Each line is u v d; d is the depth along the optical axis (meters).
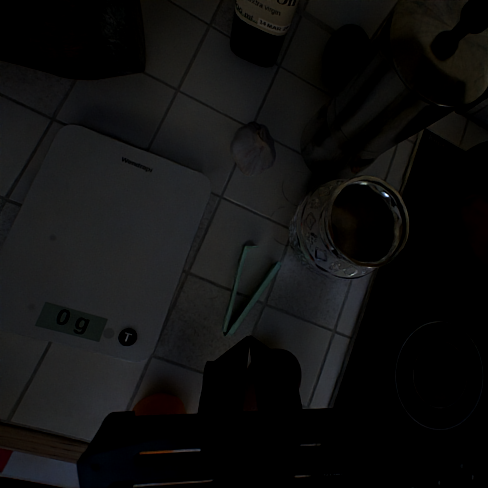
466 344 0.403
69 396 0.292
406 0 0.205
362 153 0.300
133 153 0.308
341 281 0.372
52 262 0.282
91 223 0.293
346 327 0.369
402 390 0.374
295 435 0.124
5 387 0.281
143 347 0.295
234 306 0.338
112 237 0.297
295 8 0.293
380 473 0.134
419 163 0.409
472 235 0.413
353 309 0.373
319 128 0.323
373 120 0.250
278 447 0.125
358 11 0.363
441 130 0.430
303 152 0.363
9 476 1.009
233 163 0.351
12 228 0.277
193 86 0.348
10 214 0.293
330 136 0.314
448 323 0.399
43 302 0.278
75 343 0.281
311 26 0.393
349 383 0.358
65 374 0.293
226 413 0.143
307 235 0.279
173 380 0.316
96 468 0.123
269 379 0.162
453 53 0.201
